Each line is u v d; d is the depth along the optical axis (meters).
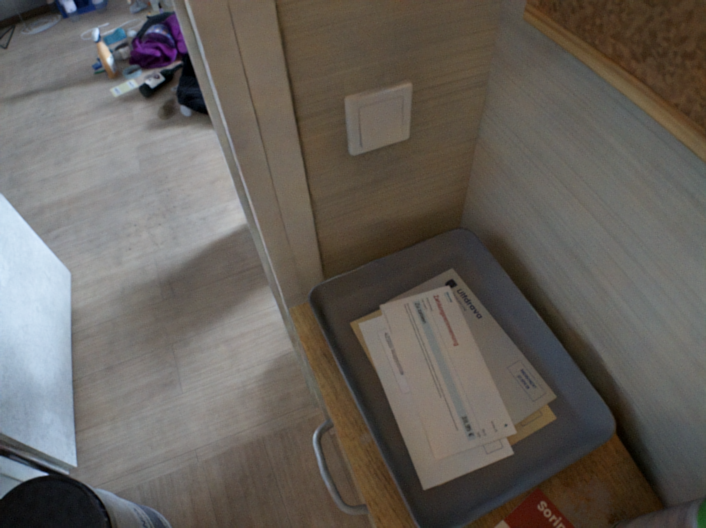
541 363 0.564
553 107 0.460
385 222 0.690
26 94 2.576
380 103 0.504
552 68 0.439
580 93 0.417
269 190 0.532
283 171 0.519
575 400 0.529
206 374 1.481
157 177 2.041
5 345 1.159
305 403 1.412
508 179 0.589
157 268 1.741
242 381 1.462
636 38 0.321
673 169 0.349
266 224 0.573
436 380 0.549
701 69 0.281
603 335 0.511
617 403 0.524
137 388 1.460
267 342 1.539
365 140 0.534
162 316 1.616
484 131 0.602
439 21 0.461
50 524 0.865
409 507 0.441
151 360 1.517
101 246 1.822
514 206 0.599
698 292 0.364
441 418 0.523
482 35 0.495
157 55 2.517
